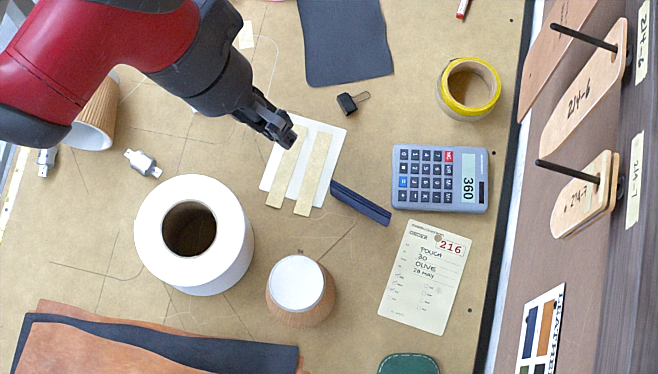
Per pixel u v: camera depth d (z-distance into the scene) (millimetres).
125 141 1090
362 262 1033
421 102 1105
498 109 1101
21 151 1087
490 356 996
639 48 458
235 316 1011
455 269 1027
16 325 1007
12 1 1195
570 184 517
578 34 469
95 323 1001
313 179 1067
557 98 866
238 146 1086
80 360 983
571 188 513
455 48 1132
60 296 1020
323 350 997
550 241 773
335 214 1054
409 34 1139
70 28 543
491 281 1114
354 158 1079
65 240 1045
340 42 1133
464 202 1039
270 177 1070
